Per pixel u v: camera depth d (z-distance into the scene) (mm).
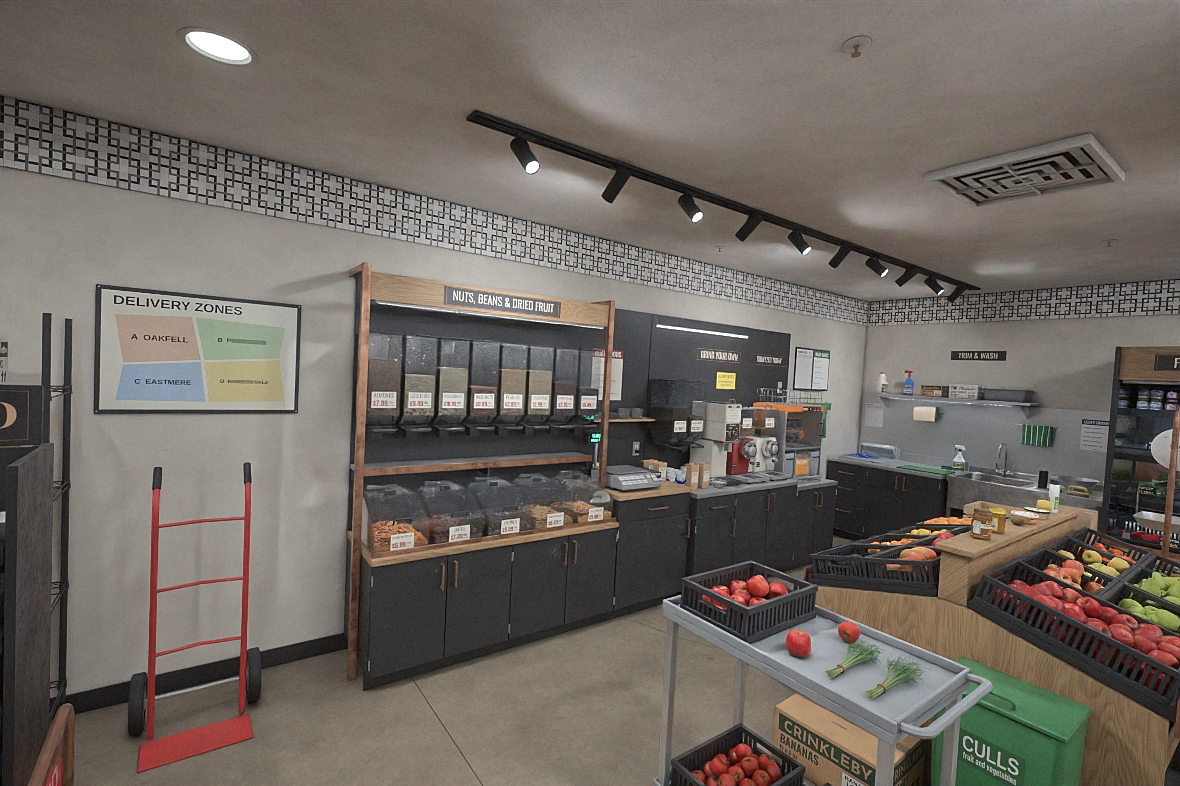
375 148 2647
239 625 2921
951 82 1822
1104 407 4883
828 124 2161
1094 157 2242
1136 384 4513
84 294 2483
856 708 1409
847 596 2686
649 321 4507
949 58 1691
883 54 1689
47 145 2375
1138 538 4075
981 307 5656
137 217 2576
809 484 5024
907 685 1560
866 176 2675
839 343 6295
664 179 2821
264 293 2898
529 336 3844
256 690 2633
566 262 4000
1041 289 5256
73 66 2019
